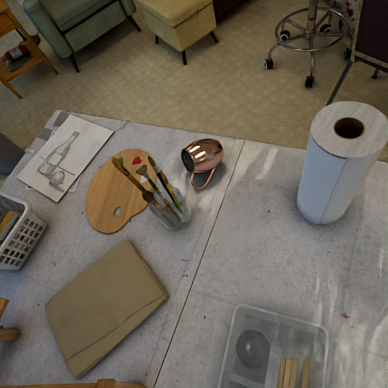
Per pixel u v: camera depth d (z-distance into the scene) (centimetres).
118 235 77.3
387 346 52.9
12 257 75.1
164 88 209.5
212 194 76.5
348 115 45.6
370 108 45.2
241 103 185.4
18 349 68.9
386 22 98.2
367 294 57.5
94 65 244.3
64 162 94.4
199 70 209.9
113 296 67.6
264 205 71.6
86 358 62.6
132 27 258.4
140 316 64.2
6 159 193.0
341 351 54.1
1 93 257.7
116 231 77.7
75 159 93.9
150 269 70.7
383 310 55.6
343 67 179.7
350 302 57.5
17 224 72.3
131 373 60.8
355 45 116.7
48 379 64.2
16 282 77.9
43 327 70.1
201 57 216.3
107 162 89.9
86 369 62.1
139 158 87.5
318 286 60.2
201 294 65.1
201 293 65.2
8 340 70.6
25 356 67.7
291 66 190.4
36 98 241.4
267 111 177.3
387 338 53.4
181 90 204.3
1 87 262.4
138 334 64.2
